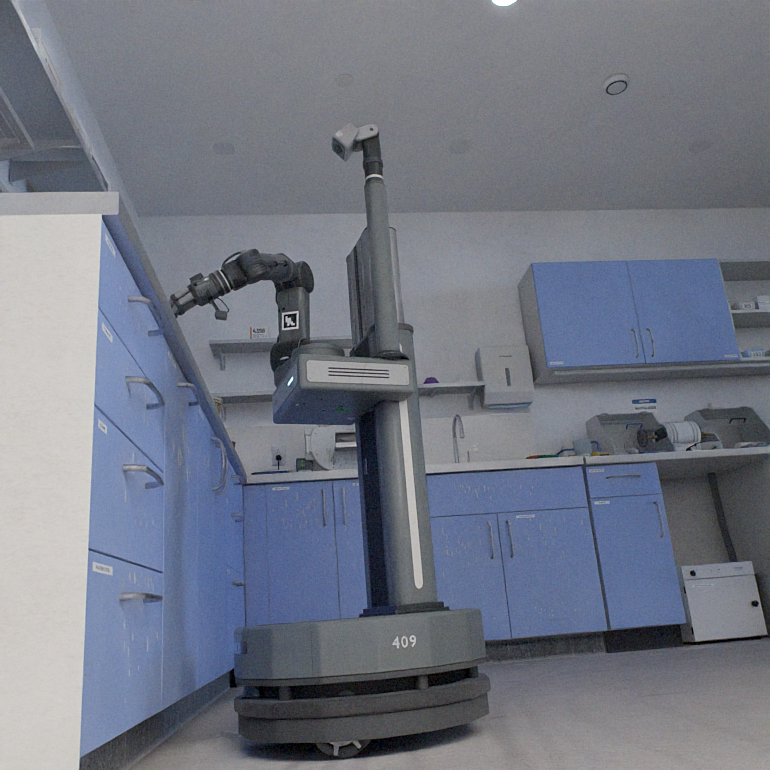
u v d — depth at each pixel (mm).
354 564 3203
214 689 2594
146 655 1253
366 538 1695
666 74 3461
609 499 3427
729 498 3989
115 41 3014
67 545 949
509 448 4085
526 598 3233
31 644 910
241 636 1436
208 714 2173
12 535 946
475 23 3069
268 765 1305
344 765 1249
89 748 919
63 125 2264
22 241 1069
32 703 890
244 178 4003
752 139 4018
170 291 4167
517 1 2974
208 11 2904
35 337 1027
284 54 3154
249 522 3212
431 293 4329
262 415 4004
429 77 3358
